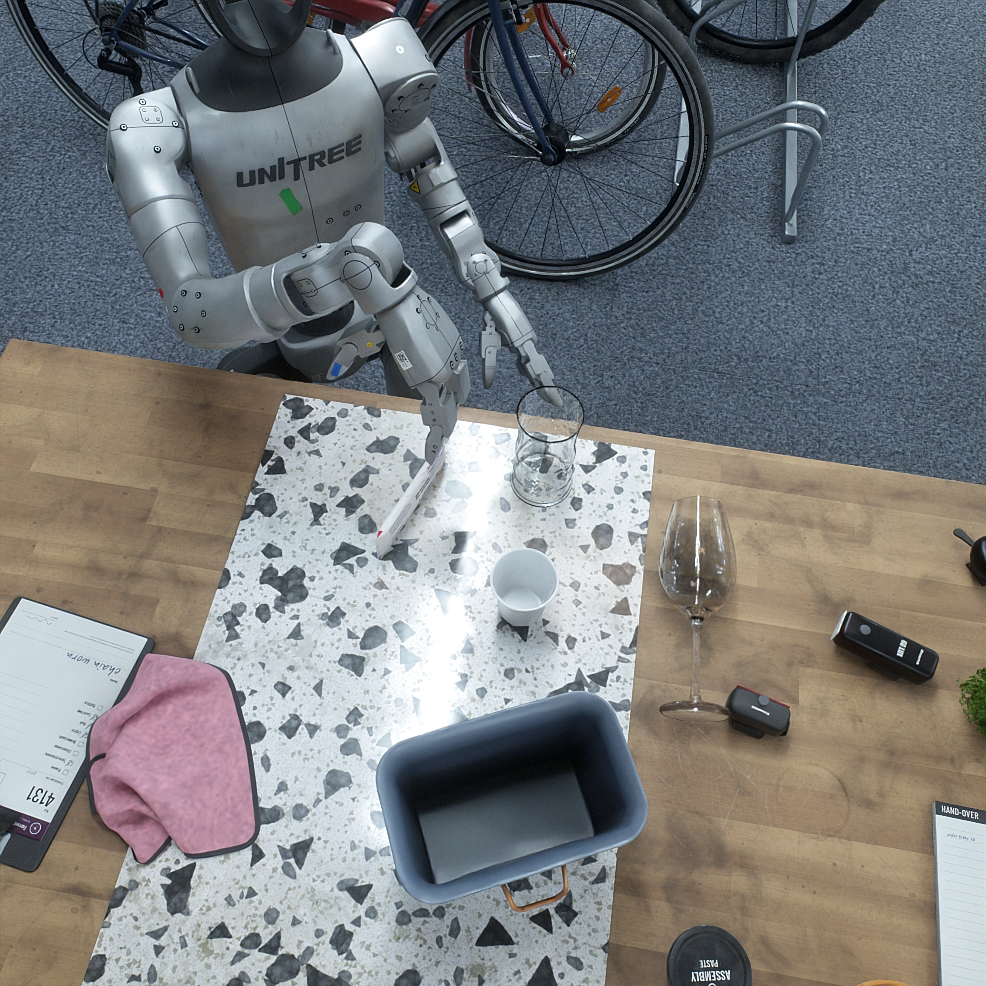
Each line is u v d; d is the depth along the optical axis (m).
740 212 2.414
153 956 0.820
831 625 0.992
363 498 1.054
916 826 0.892
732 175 2.482
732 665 0.967
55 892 0.845
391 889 0.851
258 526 1.033
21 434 1.087
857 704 0.950
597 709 0.804
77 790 0.887
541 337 2.193
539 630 0.980
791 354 2.185
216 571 1.006
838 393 2.132
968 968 0.824
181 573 1.004
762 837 0.883
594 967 0.824
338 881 0.854
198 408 1.111
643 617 0.992
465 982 0.815
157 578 1.000
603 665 0.962
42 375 1.129
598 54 2.722
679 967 0.785
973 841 0.878
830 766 0.918
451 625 0.980
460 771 0.845
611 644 0.974
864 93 2.663
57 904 0.840
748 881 0.863
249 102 0.897
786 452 2.049
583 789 0.892
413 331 0.818
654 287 2.279
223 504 1.047
